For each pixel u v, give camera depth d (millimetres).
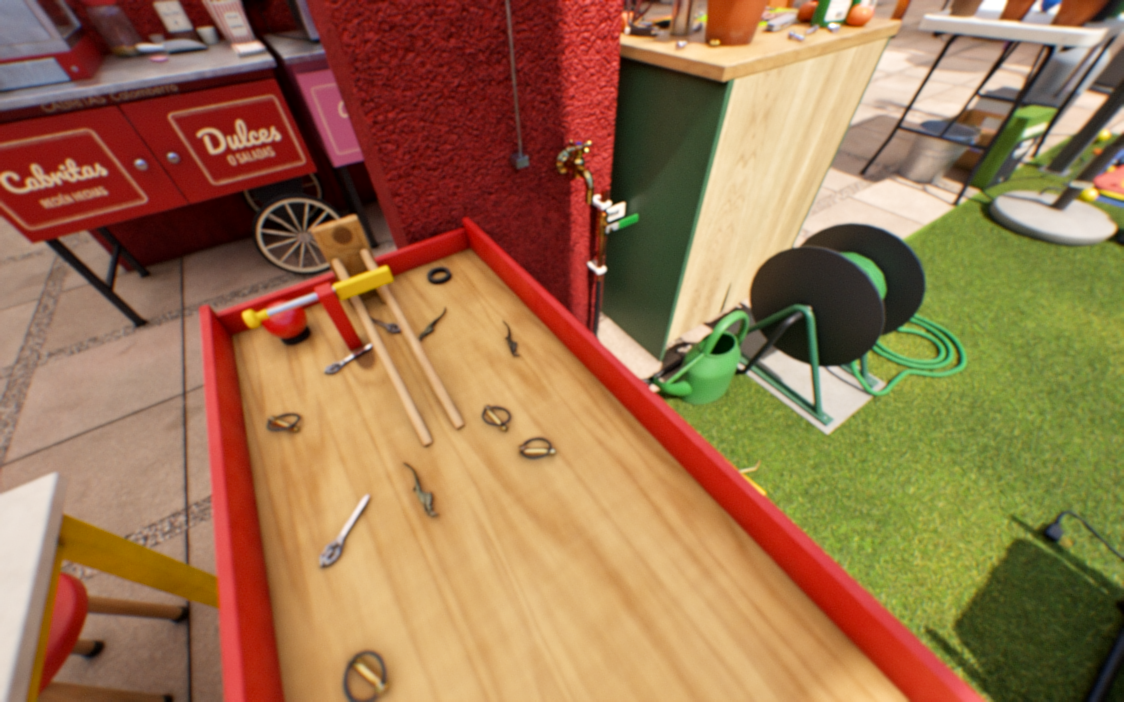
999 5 1979
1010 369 1369
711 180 975
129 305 1800
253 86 1422
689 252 1116
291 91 1911
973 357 1408
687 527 499
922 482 1113
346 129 1651
